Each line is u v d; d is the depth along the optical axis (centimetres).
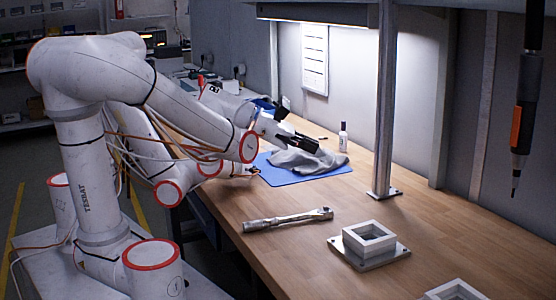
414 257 103.2
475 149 126.8
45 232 133.4
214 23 330.7
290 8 179.1
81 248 87.7
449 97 129.9
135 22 552.9
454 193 136.2
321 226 119.1
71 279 110.0
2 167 410.1
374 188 135.7
